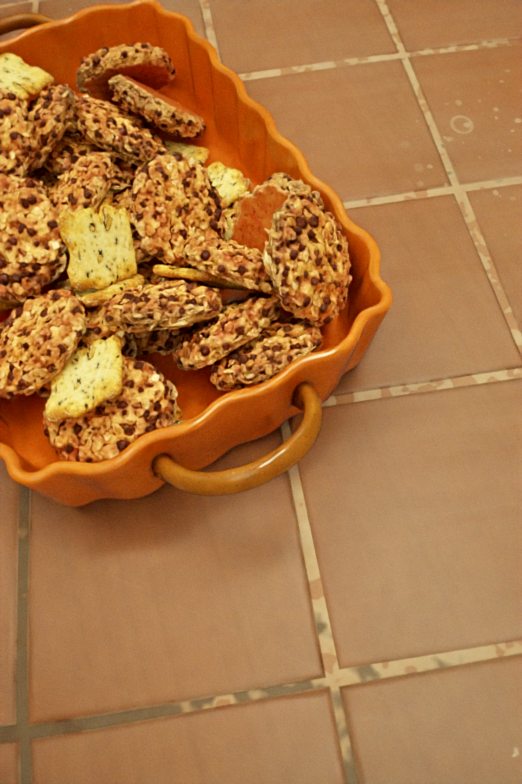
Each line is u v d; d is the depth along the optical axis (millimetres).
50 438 396
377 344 461
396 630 374
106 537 405
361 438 430
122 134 482
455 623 375
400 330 466
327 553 396
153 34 549
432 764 342
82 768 348
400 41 617
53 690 366
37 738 356
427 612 378
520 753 342
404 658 368
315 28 629
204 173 453
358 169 541
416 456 422
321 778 341
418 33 618
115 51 503
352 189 531
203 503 412
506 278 484
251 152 501
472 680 360
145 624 380
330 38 621
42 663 373
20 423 429
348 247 425
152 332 439
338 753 347
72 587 392
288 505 409
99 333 422
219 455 403
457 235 504
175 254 432
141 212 419
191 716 358
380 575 389
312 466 422
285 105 580
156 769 346
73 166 463
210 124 549
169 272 419
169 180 431
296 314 387
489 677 360
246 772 344
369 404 441
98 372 383
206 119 551
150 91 507
